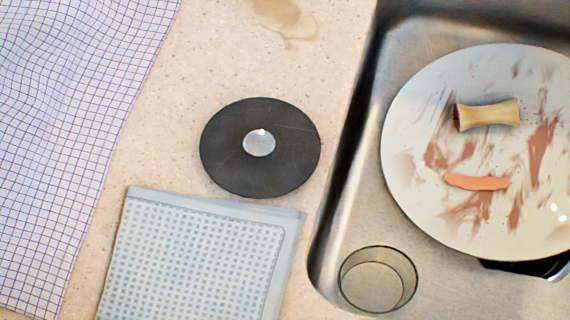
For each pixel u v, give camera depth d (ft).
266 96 3.801
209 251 3.664
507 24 4.610
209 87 3.810
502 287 4.437
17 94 3.622
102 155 3.753
